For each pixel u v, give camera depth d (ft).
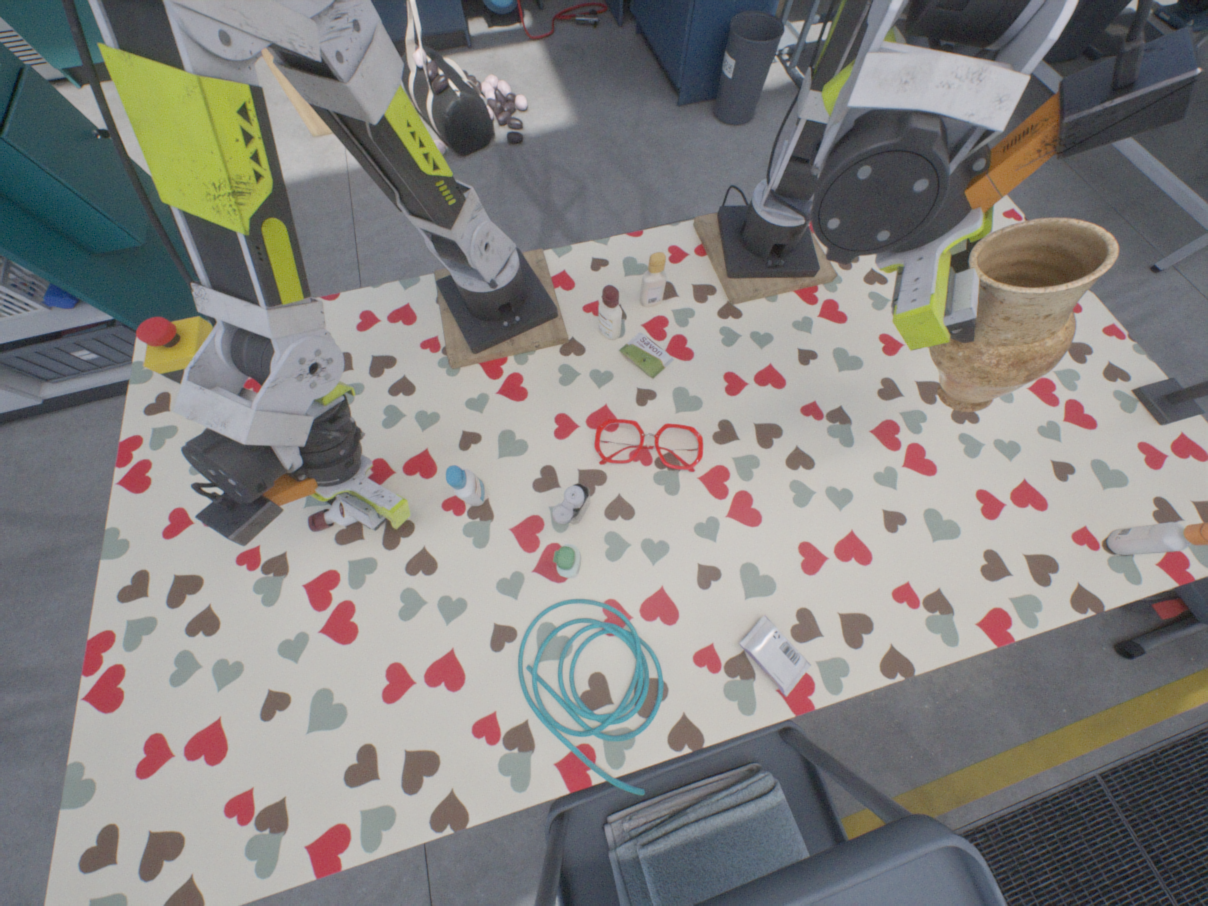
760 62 5.866
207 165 0.738
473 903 3.260
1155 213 5.989
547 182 6.203
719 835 1.824
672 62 6.532
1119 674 3.846
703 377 1.924
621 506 1.703
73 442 4.671
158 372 1.792
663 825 1.915
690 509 1.699
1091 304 2.081
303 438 1.089
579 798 2.115
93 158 3.447
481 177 6.240
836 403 1.876
